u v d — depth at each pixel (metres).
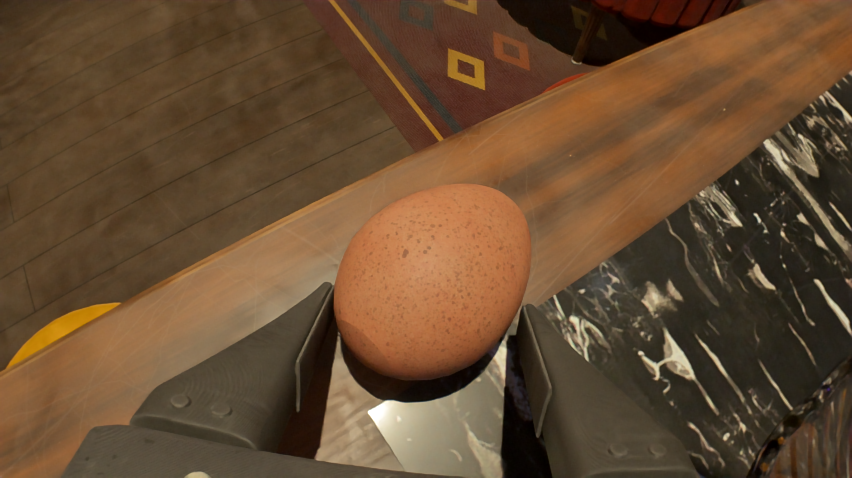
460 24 1.315
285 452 0.180
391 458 0.183
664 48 0.287
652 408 0.193
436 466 0.179
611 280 0.216
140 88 1.164
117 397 0.181
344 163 1.112
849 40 0.329
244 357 0.128
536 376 0.145
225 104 1.157
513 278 0.164
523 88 1.238
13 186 1.026
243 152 1.106
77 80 1.166
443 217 0.160
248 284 0.206
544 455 0.183
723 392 0.197
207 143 1.109
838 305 0.220
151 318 0.196
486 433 0.186
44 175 1.044
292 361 0.133
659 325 0.209
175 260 0.990
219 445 0.093
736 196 0.241
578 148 0.247
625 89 0.268
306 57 1.233
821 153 0.263
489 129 0.247
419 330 0.151
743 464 0.184
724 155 0.256
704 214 0.234
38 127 1.098
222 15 1.283
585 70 1.286
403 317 0.150
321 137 1.136
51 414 0.174
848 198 0.251
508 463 0.181
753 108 0.275
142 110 1.136
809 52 0.312
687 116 0.265
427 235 0.156
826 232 0.238
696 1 1.012
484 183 0.234
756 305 0.216
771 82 0.289
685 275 0.220
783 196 0.245
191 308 0.200
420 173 0.234
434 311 0.150
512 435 0.186
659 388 0.197
